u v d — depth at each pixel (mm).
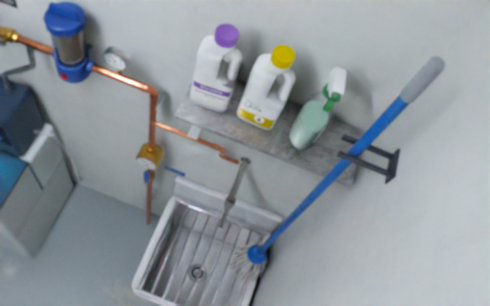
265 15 920
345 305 833
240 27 972
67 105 1548
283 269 1501
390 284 687
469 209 552
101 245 2133
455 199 597
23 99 1429
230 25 877
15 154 1568
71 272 2043
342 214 1099
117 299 2035
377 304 702
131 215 2234
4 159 1559
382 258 759
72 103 1523
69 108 1563
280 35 955
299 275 1262
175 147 1559
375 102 1040
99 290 2035
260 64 909
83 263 2074
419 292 590
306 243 1338
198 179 1727
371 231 862
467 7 745
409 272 643
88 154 1872
